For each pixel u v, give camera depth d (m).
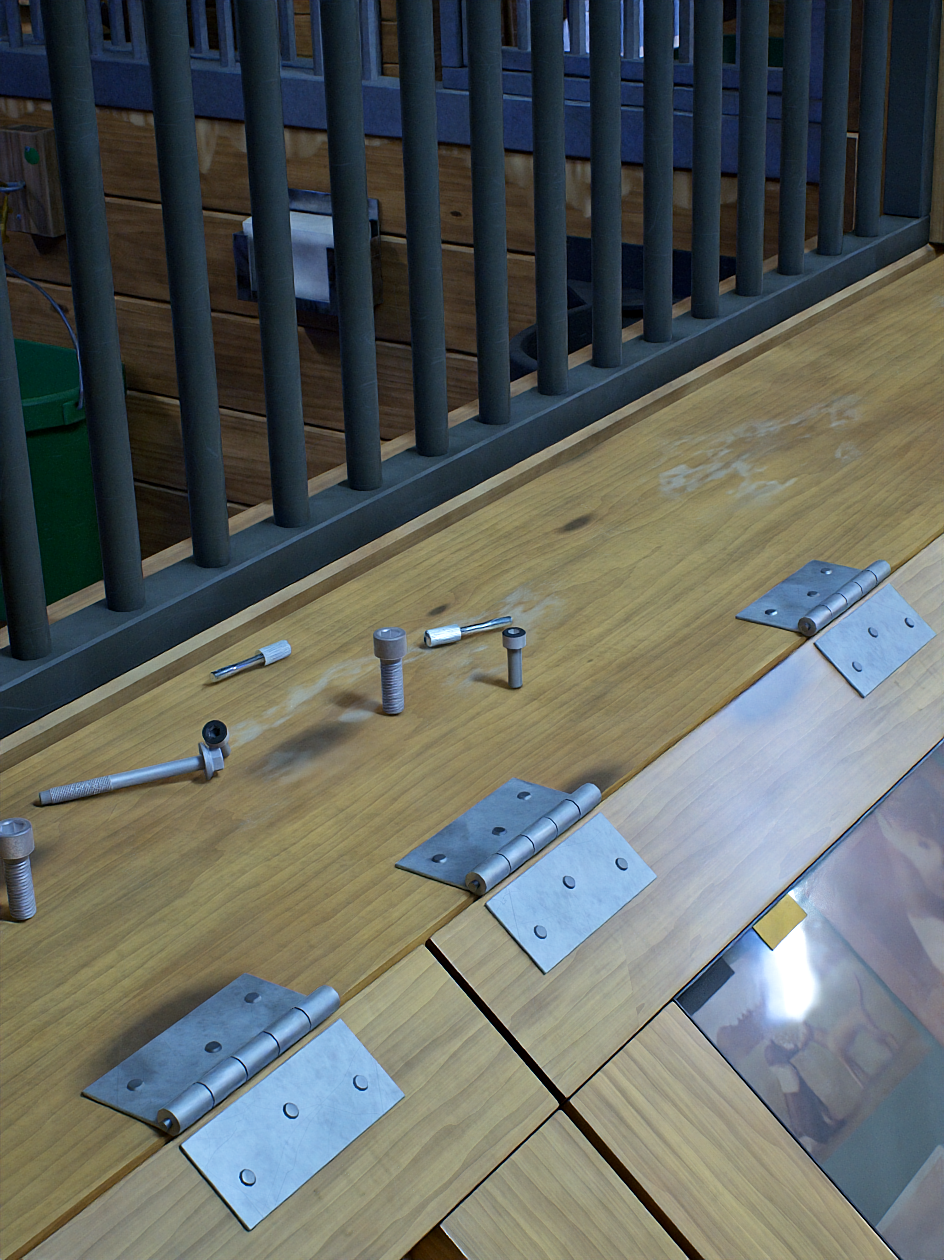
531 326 2.341
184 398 1.273
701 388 1.688
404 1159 0.899
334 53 1.314
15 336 3.120
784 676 1.226
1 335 1.126
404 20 1.369
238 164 2.766
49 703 1.201
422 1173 0.899
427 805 1.085
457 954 0.979
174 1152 0.845
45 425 2.847
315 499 1.417
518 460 1.554
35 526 1.178
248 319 2.855
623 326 2.429
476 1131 0.926
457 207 2.594
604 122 1.583
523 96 2.488
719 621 1.280
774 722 1.196
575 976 1.008
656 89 1.636
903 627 1.311
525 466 1.560
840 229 1.940
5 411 1.141
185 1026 0.910
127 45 2.920
